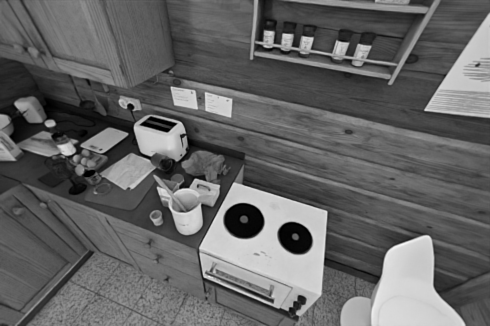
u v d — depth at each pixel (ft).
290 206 3.564
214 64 3.276
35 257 4.124
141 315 4.790
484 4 2.059
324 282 5.538
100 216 3.403
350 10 2.356
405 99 2.722
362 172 3.596
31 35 2.715
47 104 5.338
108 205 3.297
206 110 3.860
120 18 2.363
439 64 2.403
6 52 3.069
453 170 3.083
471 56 2.287
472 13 2.111
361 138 3.231
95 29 2.348
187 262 3.397
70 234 4.646
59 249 4.511
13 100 4.773
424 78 2.530
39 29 2.642
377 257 4.874
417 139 2.973
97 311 4.807
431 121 2.785
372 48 2.499
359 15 2.357
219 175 3.940
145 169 3.887
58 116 4.982
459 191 3.254
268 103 3.388
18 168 3.755
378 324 3.869
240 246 3.002
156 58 3.033
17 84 4.749
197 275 3.651
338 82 2.854
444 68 2.418
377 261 4.965
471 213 3.423
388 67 2.551
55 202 3.736
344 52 2.459
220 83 3.445
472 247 3.827
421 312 3.959
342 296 5.328
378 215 4.077
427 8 1.973
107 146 4.235
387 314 3.944
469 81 2.413
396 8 2.031
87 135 4.543
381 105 2.856
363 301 5.248
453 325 3.855
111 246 4.391
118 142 4.441
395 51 2.449
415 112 2.778
